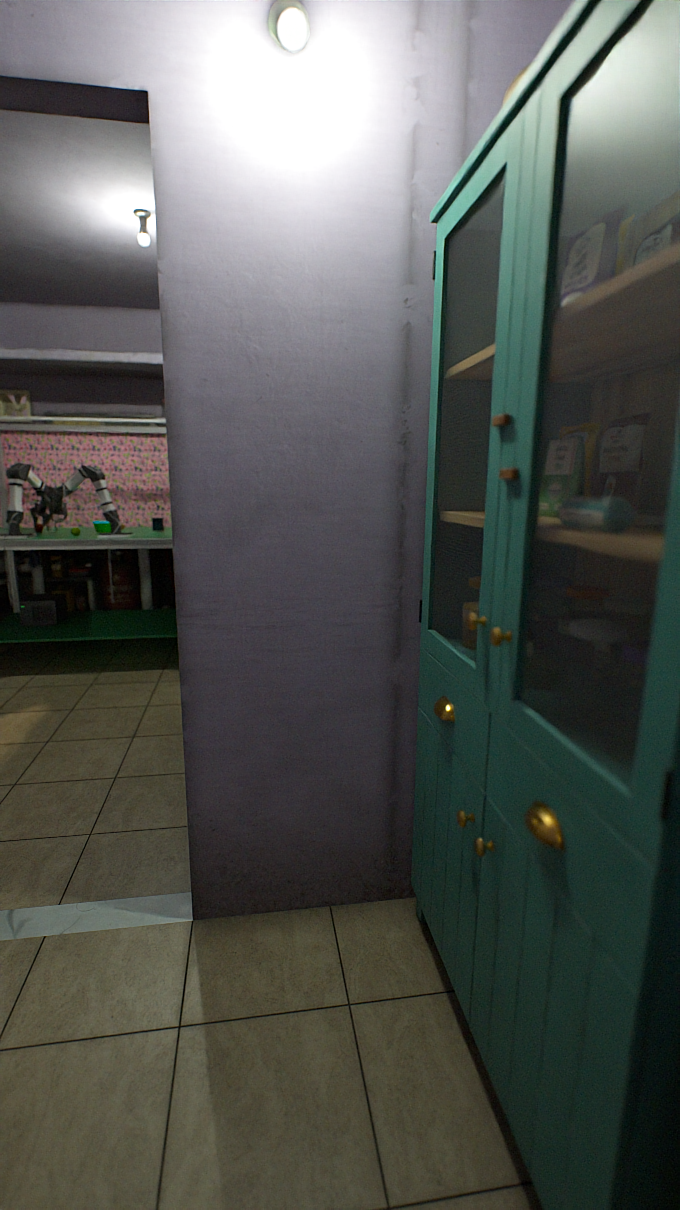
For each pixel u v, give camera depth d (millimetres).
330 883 1682
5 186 2799
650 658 634
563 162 802
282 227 1301
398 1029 1317
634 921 672
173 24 1191
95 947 1542
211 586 1447
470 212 1125
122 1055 1253
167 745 2720
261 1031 1310
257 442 1390
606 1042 732
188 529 1409
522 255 899
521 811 950
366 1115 1138
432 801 1427
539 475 897
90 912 1667
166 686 3498
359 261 1340
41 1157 1064
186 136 1235
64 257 3687
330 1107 1152
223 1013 1354
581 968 785
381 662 1559
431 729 1420
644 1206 744
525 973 951
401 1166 1053
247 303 1322
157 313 4808
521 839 953
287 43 1132
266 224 1294
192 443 1368
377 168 1304
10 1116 1132
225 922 1632
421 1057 1253
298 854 1646
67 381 4815
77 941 1562
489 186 1025
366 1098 1169
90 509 4368
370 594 1514
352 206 1313
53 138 2402
